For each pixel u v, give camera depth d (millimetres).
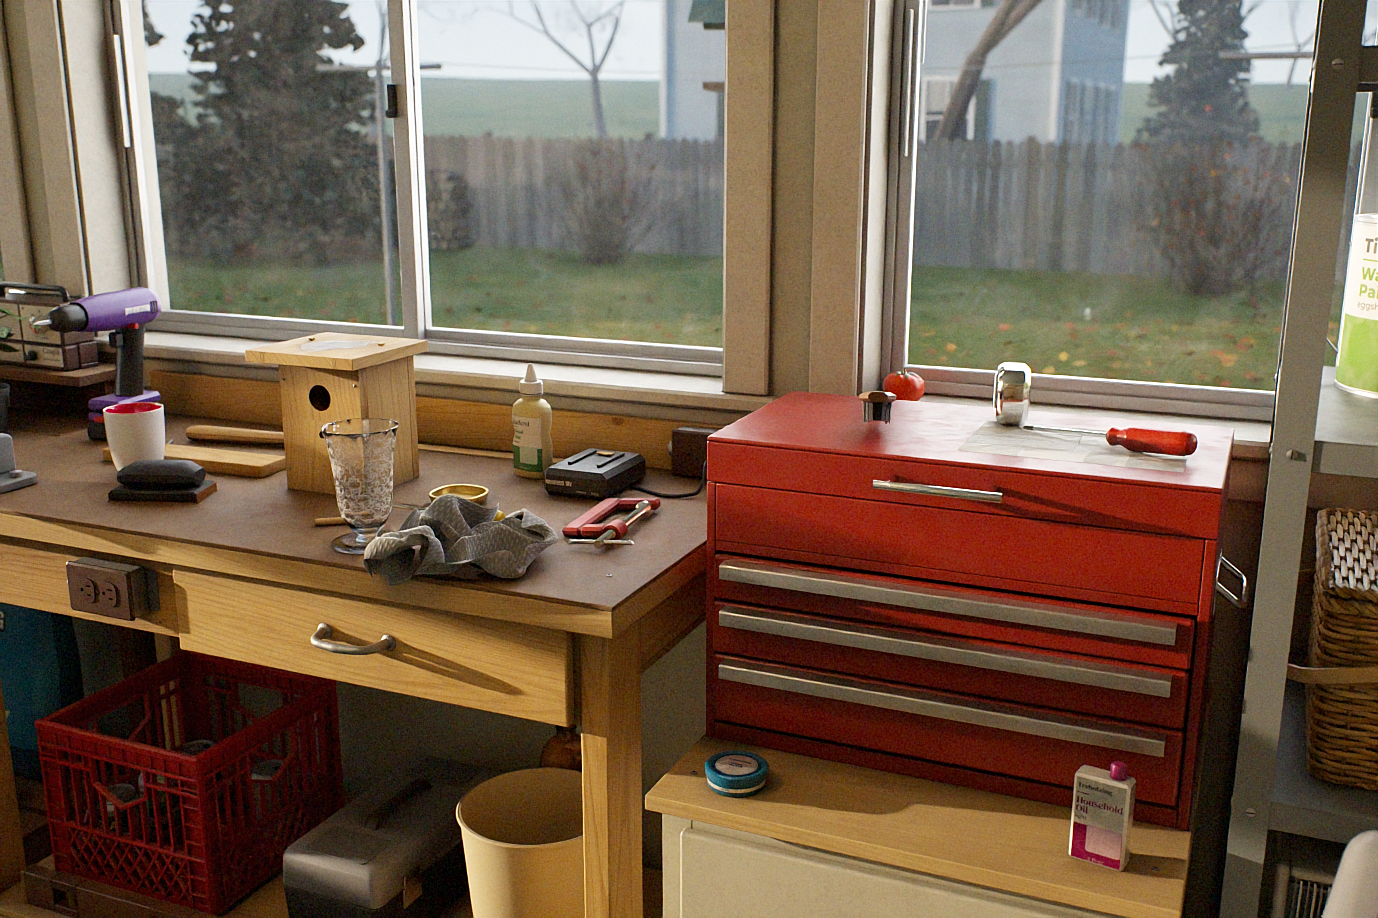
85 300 2127
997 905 1378
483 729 2339
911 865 1385
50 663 2470
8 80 2429
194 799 2019
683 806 1484
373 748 2453
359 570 1589
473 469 2029
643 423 2026
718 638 1590
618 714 1570
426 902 2036
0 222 2510
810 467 1505
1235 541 1757
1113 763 1337
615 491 1880
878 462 1471
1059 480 1395
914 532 1473
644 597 1532
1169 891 1314
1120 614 1390
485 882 1818
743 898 1502
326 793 2297
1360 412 1394
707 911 1526
